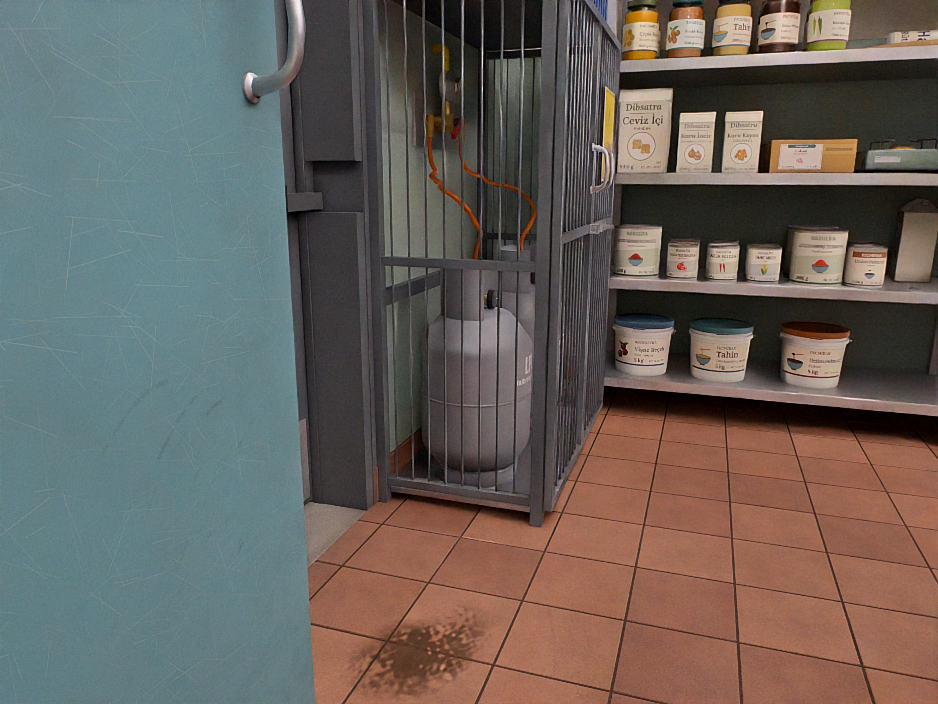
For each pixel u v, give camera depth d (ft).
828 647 4.194
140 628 1.460
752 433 7.754
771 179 7.158
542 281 5.169
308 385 5.798
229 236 1.633
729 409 8.568
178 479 1.534
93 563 1.330
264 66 1.707
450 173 7.164
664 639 4.263
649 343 8.088
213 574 1.675
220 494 1.677
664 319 8.332
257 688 1.893
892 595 4.723
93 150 1.256
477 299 5.751
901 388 7.739
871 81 7.926
